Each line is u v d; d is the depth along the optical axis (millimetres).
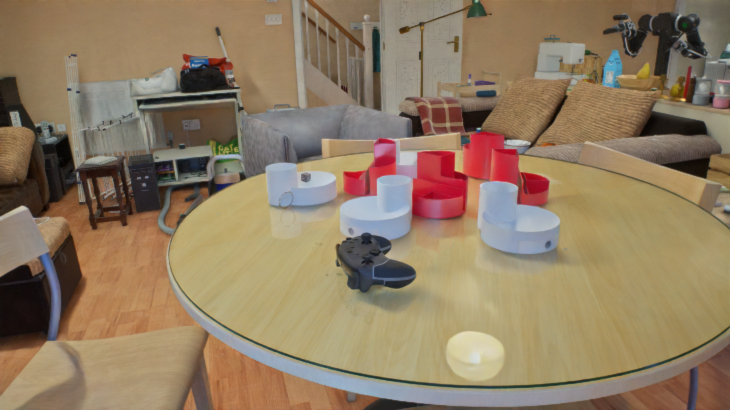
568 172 1405
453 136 1703
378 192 1054
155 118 4201
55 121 4044
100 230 3090
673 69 5661
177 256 945
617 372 590
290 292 803
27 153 3147
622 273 827
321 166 1540
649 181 1398
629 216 1071
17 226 1072
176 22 4078
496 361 621
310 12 6394
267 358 653
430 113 3328
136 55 4069
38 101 3960
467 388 576
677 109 2418
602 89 2578
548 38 4952
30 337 1978
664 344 638
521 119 3006
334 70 6724
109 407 948
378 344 664
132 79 4048
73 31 3877
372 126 2596
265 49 4353
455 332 684
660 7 5395
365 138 2616
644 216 1069
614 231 996
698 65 5812
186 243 1003
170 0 4012
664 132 2304
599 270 841
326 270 874
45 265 1121
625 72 5531
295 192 1176
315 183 1265
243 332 698
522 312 726
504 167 1125
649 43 5503
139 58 4083
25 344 1931
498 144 1309
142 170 3295
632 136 2354
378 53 6726
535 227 949
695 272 820
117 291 2336
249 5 4200
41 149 3405
